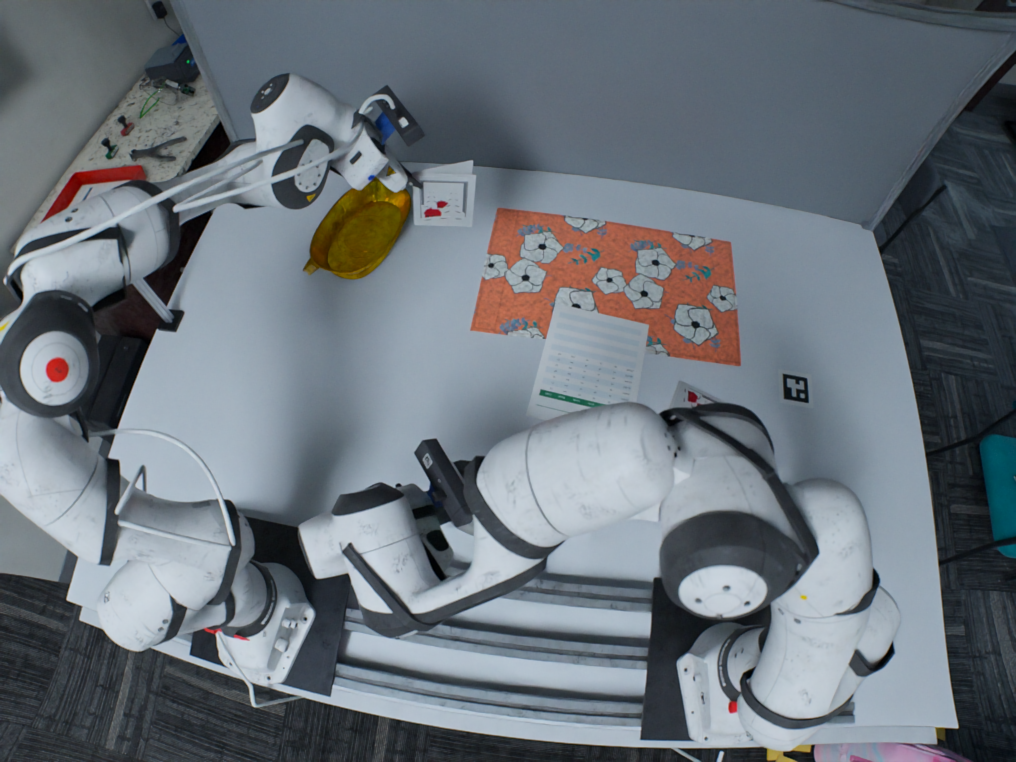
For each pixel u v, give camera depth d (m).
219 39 1.108
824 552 0.413
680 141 1.283
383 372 1.174
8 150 1.257
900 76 0.959
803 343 1.209
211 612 0.666
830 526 0.415
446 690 0.857
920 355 2.179
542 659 0.882
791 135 1.189
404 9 1.042
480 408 1.137
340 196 1.413
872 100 1.034
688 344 1.200
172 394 1.150
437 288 1.272
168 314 1.212
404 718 0.869
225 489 1.053
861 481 1.055
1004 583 1.700
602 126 1.283
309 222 1.373
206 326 1.231
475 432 1.113
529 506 0.464
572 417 0.475
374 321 1.232
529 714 0.839
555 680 0.900
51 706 1.509
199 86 1.637
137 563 0.573
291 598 0.856
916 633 0.900
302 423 1.121
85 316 0.440
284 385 1.160
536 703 0.847
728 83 1.102
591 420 0.456
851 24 0.890
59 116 1.399
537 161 1.419
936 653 0.879
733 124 1.202
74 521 0.463
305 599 0.909
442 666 0.911
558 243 1.327
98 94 1.535
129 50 1.619
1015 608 1.656
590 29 1.045
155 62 1.562
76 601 0.925
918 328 2.246
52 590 1.695
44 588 1.697
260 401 1.143
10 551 1.415
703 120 1.211
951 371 2.141
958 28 0.844
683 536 0.400
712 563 0.375
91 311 0.449
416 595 0.583
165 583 0.564
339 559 0.650
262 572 0.806
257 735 1.522
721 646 0.783
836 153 1.200
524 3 1.007
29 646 1.596
